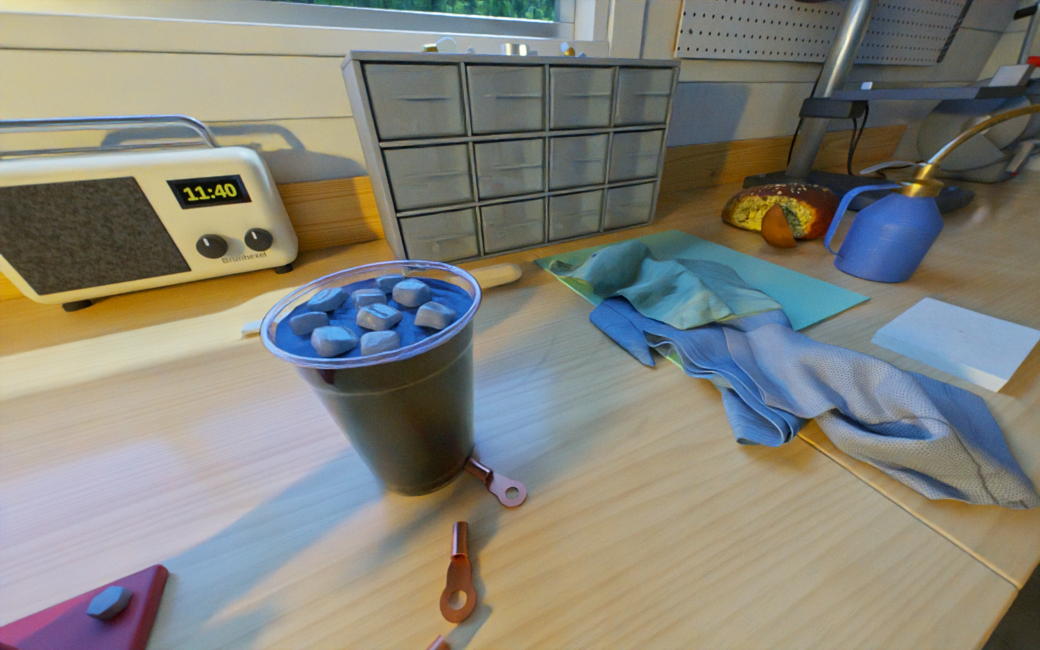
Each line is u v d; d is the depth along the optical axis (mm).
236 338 349
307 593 166
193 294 433
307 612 160
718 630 152
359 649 149
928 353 294
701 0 641
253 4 454
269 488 212
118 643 144
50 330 368
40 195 339
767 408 234
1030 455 222
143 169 365
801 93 910
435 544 184
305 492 210
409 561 177
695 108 781
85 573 175
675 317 329
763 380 265
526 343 333
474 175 446
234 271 446
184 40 400
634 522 191
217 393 283
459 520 194
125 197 366
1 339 356
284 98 461
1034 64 572
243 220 421
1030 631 835
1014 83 581
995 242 530
